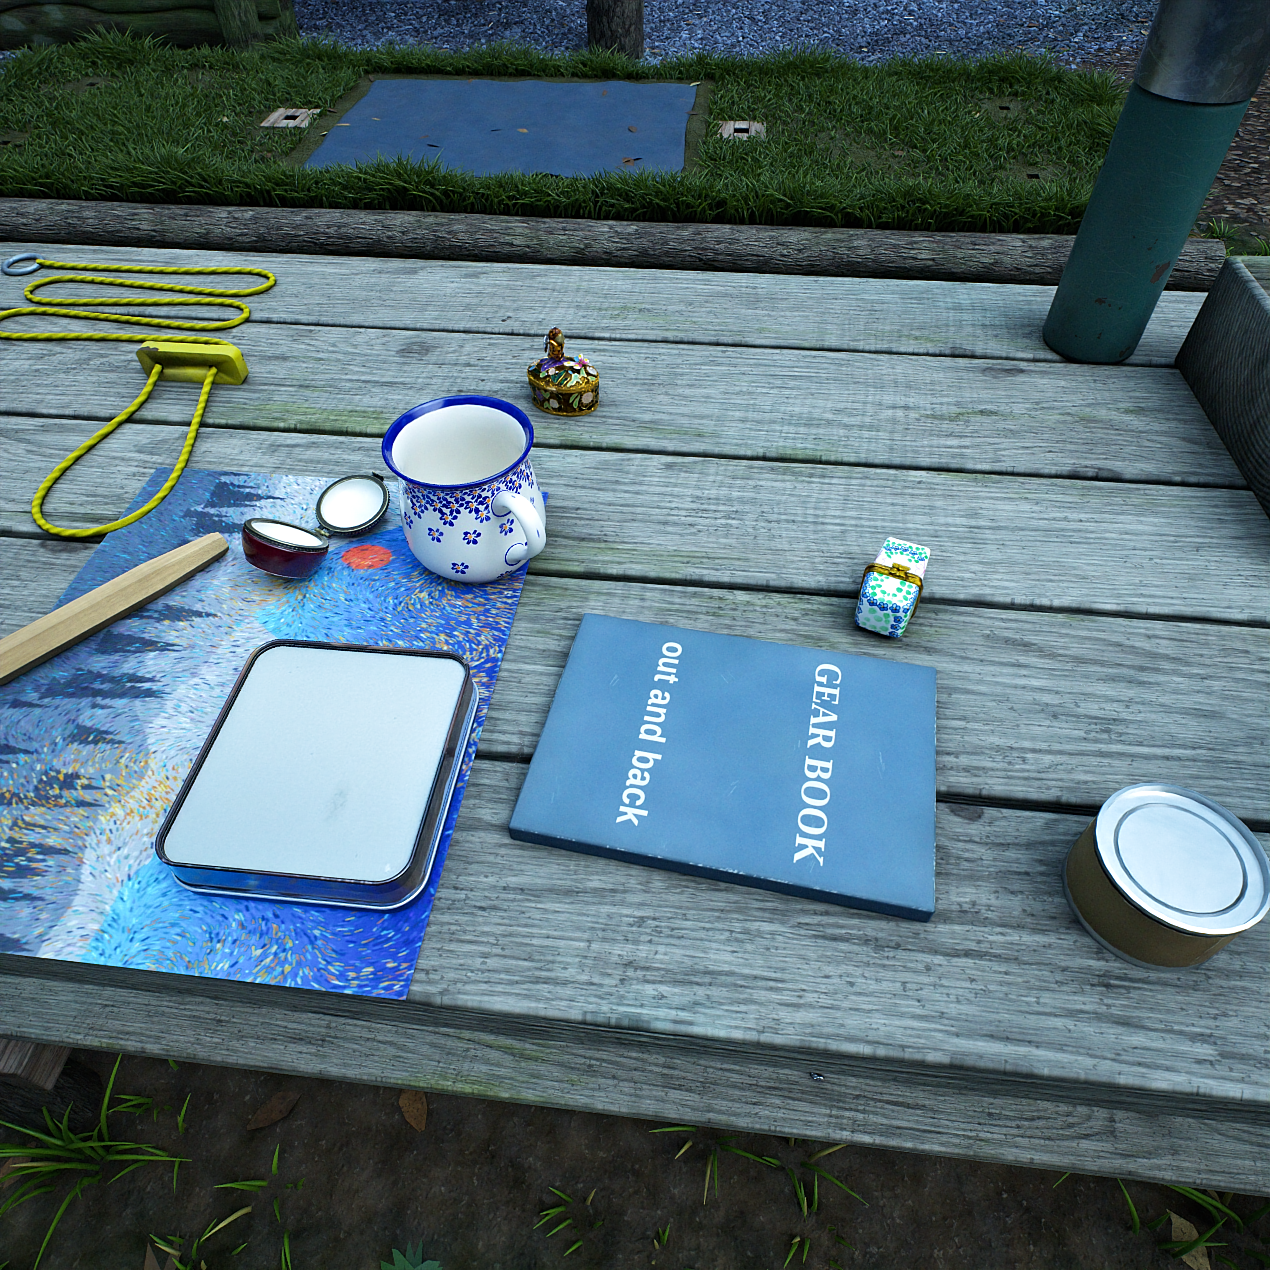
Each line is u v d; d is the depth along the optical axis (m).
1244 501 0.610
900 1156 0.996
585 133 2.054
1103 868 0.390
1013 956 0.407
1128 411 0.681
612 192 1.799
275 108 2.169
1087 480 0.636
